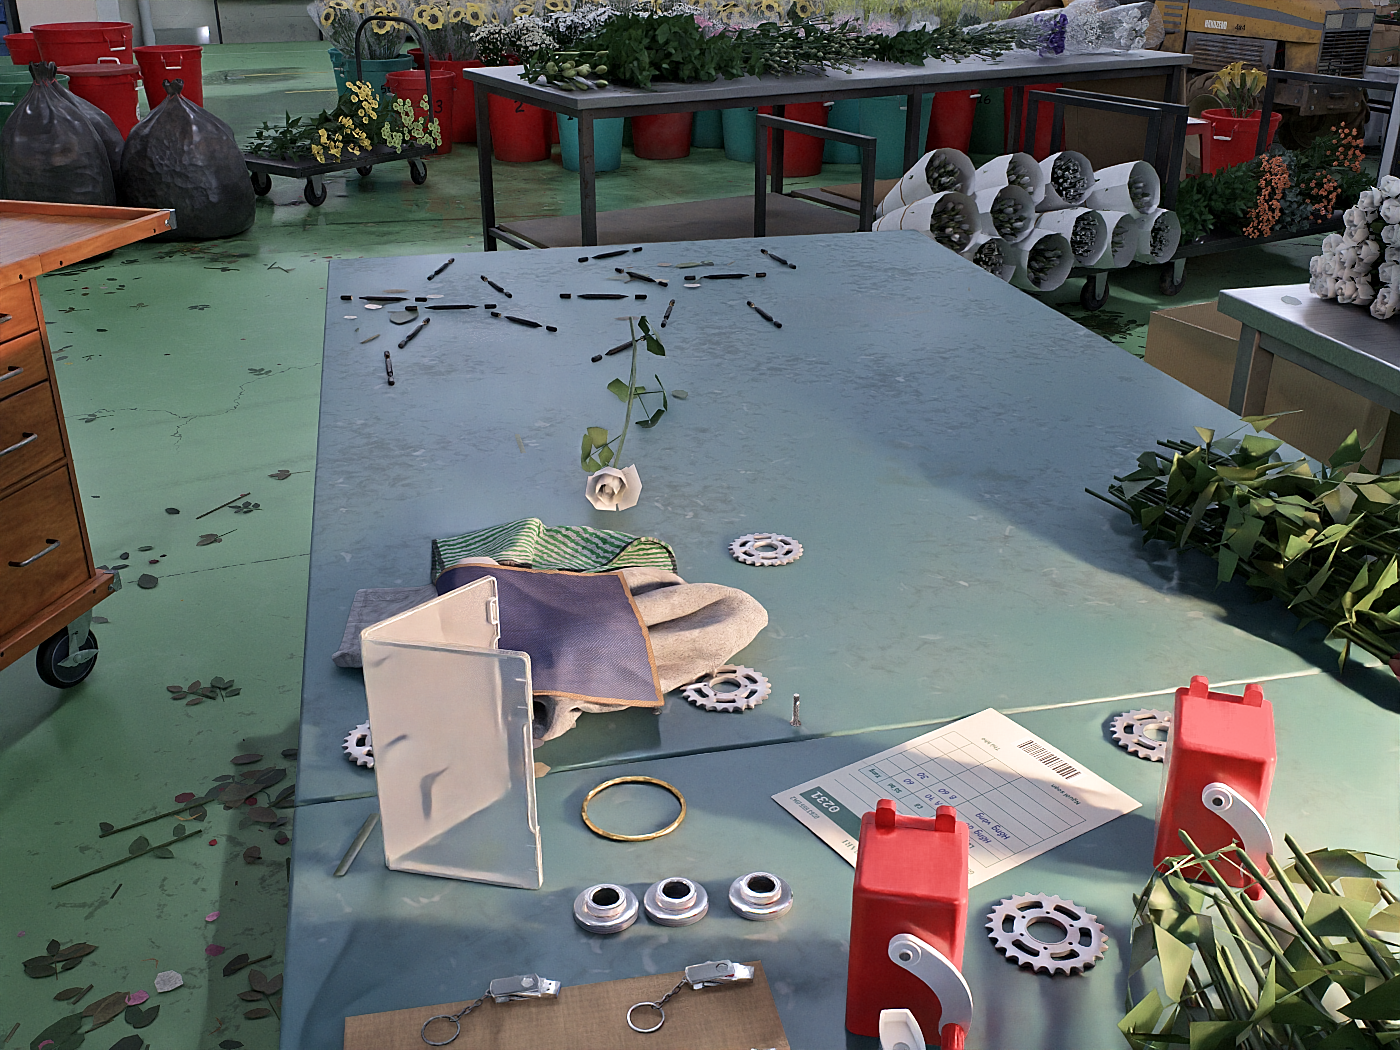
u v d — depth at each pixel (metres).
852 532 1.362
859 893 0.716
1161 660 1.131
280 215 6.541
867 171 4.165
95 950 1.940
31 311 2.352
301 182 7.319
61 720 2.488
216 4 14.349
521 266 2.366
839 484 1.474
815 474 1.500
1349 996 0.660
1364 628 1.122
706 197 6.934
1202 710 0.873
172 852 2.141
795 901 0.857
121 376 4.306
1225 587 1.251
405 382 1.791
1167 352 2.893
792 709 1.062
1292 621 1.192
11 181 5.443
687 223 5.424
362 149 7.032
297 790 0.966
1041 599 1.230
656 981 0.788
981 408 1.697
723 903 0.856
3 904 2.030
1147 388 1.766
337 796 0.960
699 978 0.781
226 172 5.958
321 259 5.727
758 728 1.038
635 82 4.709
